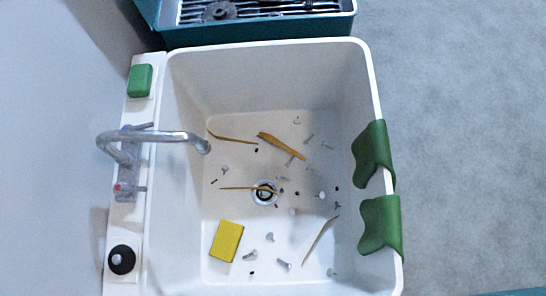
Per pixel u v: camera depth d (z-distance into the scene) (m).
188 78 0.857
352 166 0.892
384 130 0.647
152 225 0.636
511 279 1.278
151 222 0.633
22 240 0.409
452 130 1.544
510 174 1.443
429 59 1.696
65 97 0.526
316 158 0.977
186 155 0.858
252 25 0.780
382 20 1.807
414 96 1.624
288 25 0.783
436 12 1.809
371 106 0.696
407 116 1.588
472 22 1.770
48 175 0.475
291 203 0.935
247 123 1.033
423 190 1.453
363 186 0.744
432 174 1.476
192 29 0.783
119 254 0.591
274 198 0.942
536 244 1.318
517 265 1.296
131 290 0.580
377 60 1.713
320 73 0.859
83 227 0.557
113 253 0.593
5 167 0.390
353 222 0.890
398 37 1.759
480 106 1.579
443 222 1.395
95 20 0.619
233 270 0.880
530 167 1.446
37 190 0.448
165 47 1.020
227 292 0.729
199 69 0.828
